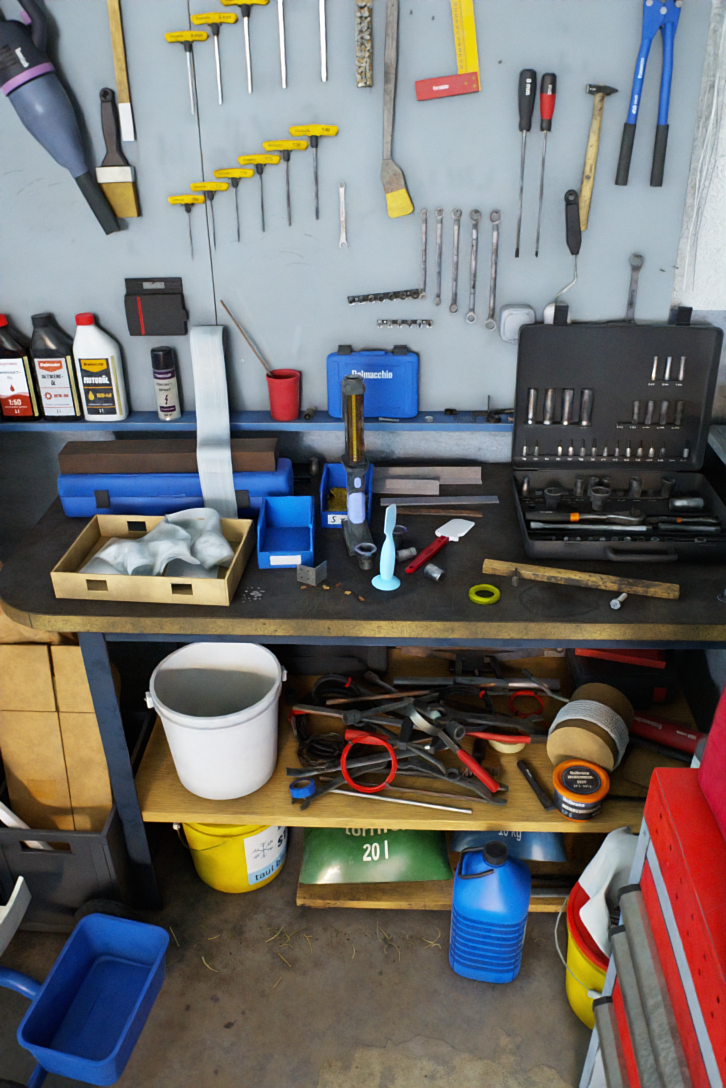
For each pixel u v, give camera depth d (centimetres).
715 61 163.6
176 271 186.3
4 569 167.7
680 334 181.2
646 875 112.5
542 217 177.3
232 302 189.3
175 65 165.9
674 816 103.1
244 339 193.4
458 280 184.7
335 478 192.1
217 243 183.0
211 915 197.8
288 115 169.7
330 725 207.2
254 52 164.2
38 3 161.0
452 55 163.0
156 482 180.7
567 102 166.1
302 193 177.1
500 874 171.2
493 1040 170.7
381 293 186.5
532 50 161.8
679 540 170.9
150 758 198.0
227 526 173.6
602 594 156.9
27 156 175.4
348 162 173.7
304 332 192.0
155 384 193.6
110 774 177.5
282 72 164.8
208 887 204.6
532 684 216.4
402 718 204.1
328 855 194.2
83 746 182.1
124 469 181.5
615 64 162.3
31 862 181.4
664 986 102.3
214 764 179.7
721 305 187.5
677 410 186.5
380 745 200.9
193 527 173.4
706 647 155.3
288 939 191.9
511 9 158.5
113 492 182.0
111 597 157.2
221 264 185.2
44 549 174.4
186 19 161.7
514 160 172.0
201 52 164.5
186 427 196.1
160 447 182.2
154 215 180.6
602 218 176.8
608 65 162.4
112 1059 145.5
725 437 184.3
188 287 188.0
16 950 189.5
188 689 196.3
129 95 168.9
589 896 171.9
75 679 177.1
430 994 179.9
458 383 196.3
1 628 175.0
